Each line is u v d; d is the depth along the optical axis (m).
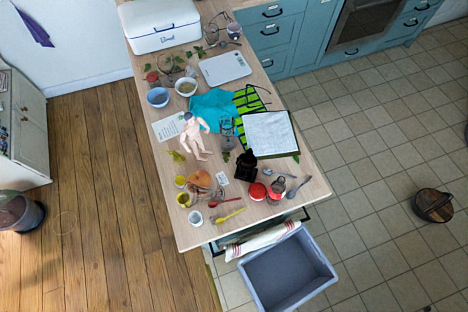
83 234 1.751
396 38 2.368
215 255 0.925
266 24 1.686
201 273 1.646
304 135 2.110
